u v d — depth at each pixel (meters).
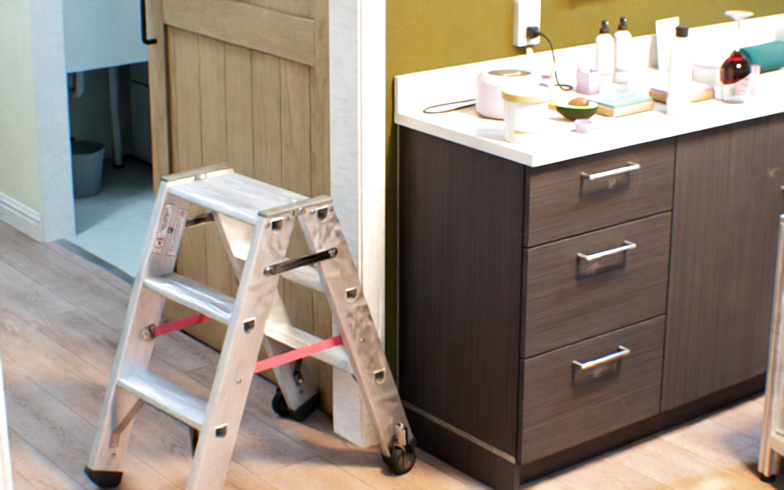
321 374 4.409
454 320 4.013
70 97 6.794
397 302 4.192
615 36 4.307
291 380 4.345
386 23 3.948
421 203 4.028
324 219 3.761
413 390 4.211
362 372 3.964
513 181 3.731
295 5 4.188
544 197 3.730
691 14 4.644
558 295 3.844
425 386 4.165
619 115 3.972
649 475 4.088
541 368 3.871
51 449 4.212
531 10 4.211
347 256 3.837
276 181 4.425
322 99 4.150
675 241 4.069
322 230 3.761
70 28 6.076
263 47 4.326
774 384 3.951
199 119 4.697
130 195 6.448
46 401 4.509
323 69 4.120
